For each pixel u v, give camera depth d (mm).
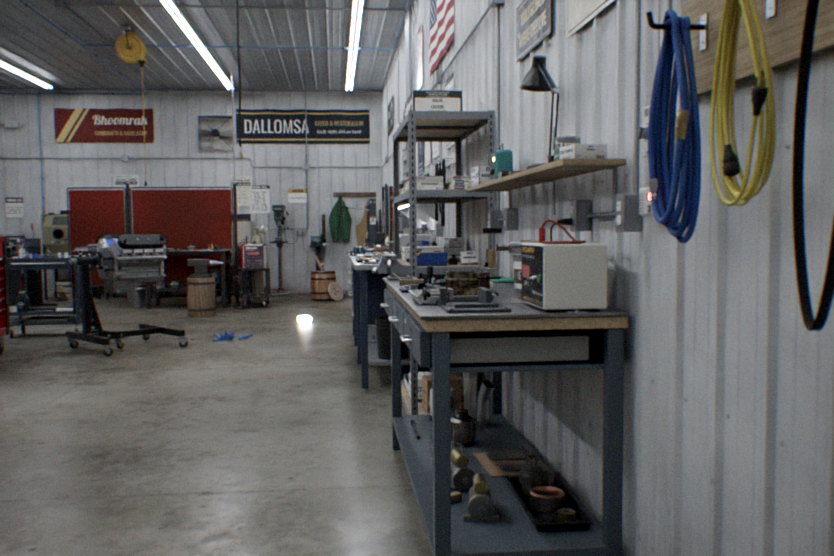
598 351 2686
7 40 10422
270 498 3554
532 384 3771
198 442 4500
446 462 2458
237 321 10388
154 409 5338
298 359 7326
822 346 1536
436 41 6885
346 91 14636
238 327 9753
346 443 4451
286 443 4463
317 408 5324
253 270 12000
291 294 14580
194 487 3716
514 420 4216
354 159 14782
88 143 14322
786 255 1654
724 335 1918
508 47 4132
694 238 2070
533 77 3086
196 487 3715
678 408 2164
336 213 14703
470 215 5464
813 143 1555
